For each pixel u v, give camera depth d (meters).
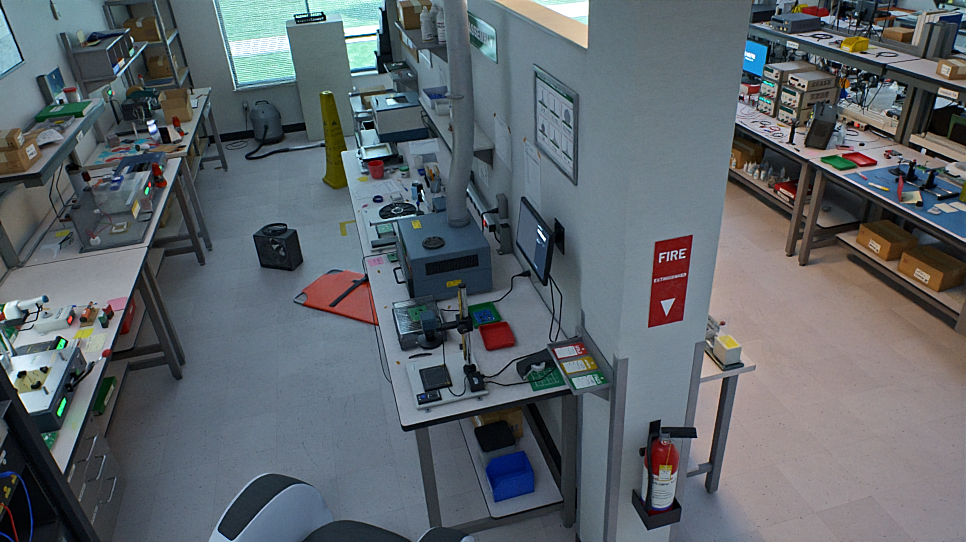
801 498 3.102
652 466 2.188
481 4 3.183
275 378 4.100
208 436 3.696
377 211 3.945
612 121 1.757
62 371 2.634
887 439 3.378
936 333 4.086
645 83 1.604
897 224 4.928
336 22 7.277
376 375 4.067
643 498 2.299
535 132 2.688
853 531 2.932
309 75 7.477
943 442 3.336
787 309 4.398
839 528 2.950
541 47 2.462
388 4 6.136
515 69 2.836
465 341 2.533
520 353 2.731
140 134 5.579
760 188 5.569
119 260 3.647
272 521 2.339
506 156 3.244
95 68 5.187
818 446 3.367
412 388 2.556
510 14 2.761
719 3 1.551
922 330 4.120
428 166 4.559
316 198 6.423
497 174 3.499
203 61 7.560
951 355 3.901
